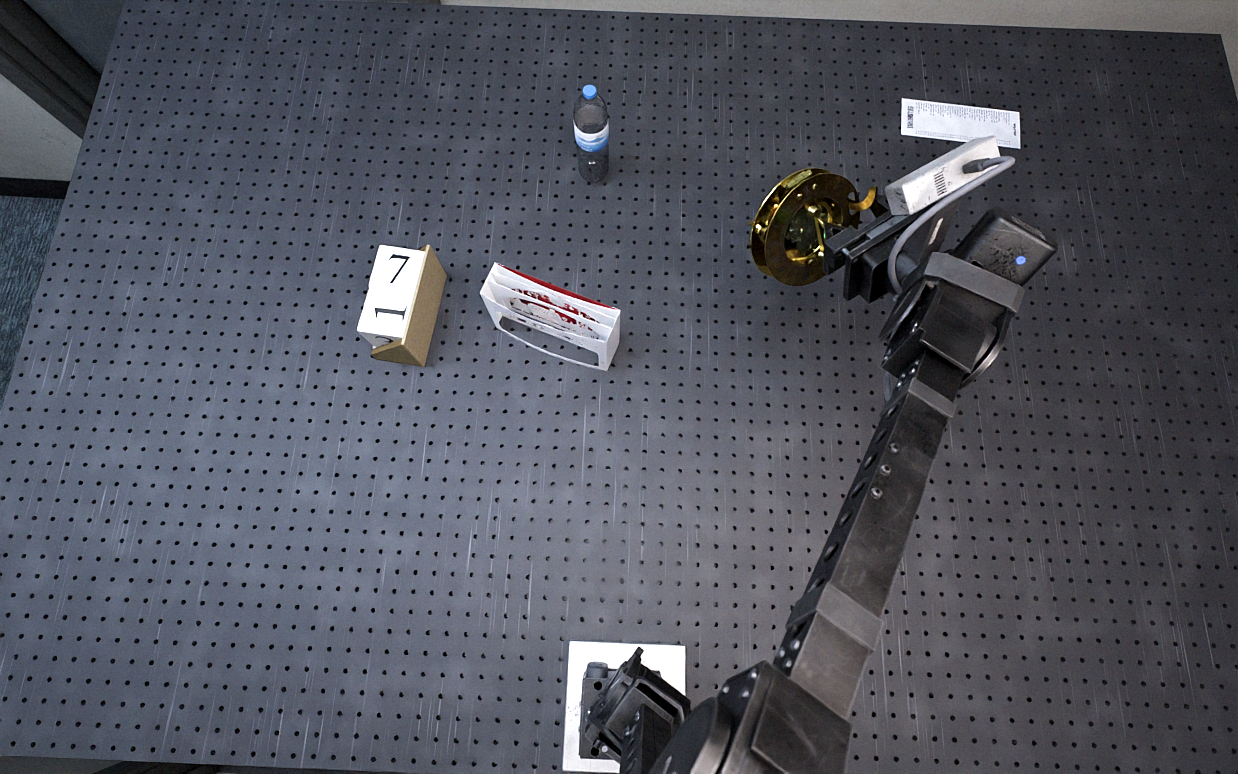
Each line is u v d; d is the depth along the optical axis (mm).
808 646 307
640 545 843
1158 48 1058
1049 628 819
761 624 818
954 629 818
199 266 944
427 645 809
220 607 820
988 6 1113
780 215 649
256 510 852
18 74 1408
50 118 1573
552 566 835
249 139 1001
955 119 1018
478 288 938
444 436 880
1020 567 839
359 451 873
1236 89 1258
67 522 846
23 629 811
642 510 855
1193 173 996
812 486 865
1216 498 864
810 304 934
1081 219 974
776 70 1042
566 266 948
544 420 886
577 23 1064
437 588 827
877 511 367
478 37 1061
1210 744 785
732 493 862
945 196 501
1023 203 980
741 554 841
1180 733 788
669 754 293
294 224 963
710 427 885
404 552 839
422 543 842
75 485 859
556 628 816
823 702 293
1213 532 852
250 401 891
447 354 911
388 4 1071
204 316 923
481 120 1013
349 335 917
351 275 945
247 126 1007
